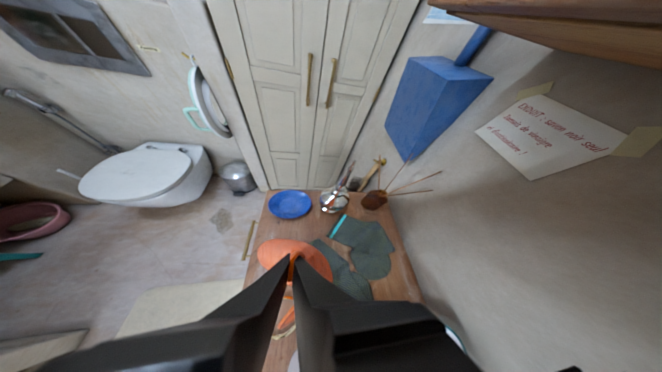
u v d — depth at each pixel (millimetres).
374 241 395
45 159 799
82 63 600
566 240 163
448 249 290
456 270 273
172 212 1082
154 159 850
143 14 508
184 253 941
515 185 204
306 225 396
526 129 197
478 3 95
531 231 188
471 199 256
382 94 587
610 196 141
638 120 131
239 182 1136
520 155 200
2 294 711
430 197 338
